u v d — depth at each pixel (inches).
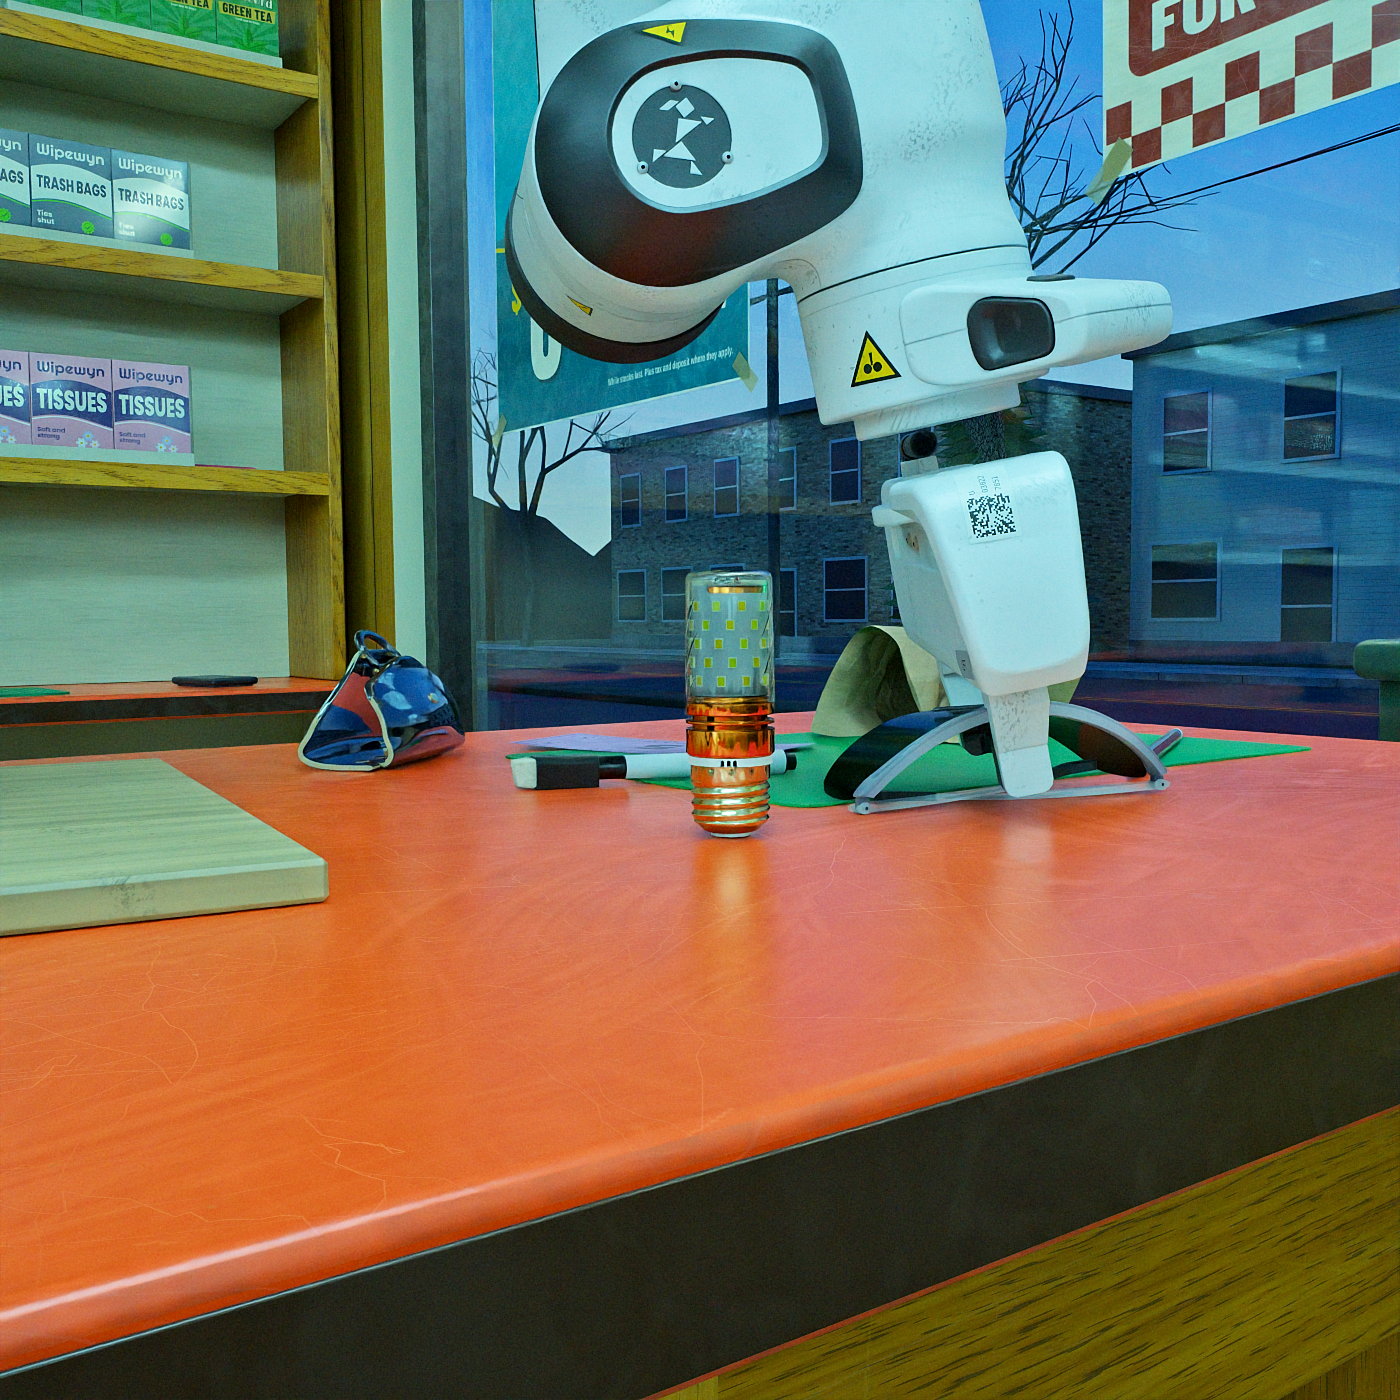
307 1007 10.33
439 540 77.32
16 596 77.23
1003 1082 9.23
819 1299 8.33
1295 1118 11.14
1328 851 16.54
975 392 19.76
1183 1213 11.63
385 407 77.75
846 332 19.61
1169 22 38.05
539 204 18.65
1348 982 11.57
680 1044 9.36
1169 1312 11.58
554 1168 7.40
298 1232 6.64
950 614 19.10
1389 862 15.79
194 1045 9.44
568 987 10.82
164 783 20.56
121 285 76.76
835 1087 8.56
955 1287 10.11
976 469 18.01
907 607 23.76
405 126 76.93
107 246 72.88
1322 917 13.02
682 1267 7.74
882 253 19.09
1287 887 14.43
